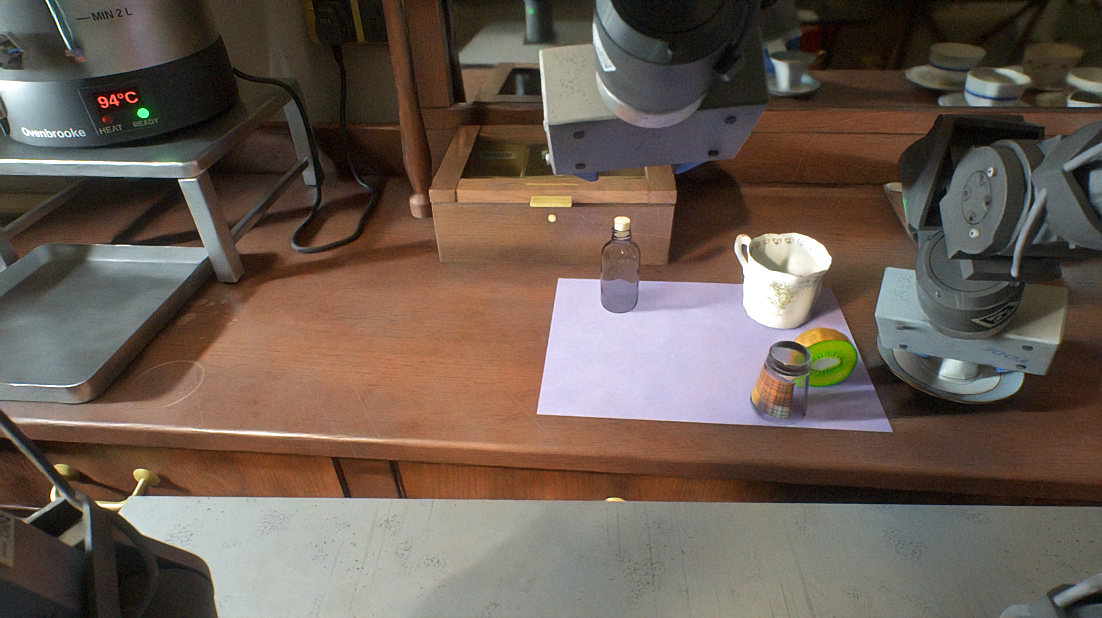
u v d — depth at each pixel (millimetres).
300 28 915
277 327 678
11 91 643
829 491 570
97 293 734
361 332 668
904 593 435
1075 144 280
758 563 455
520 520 487
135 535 283
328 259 783
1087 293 690
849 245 778
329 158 956
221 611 437
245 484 644
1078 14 764
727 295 702
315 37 894
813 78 834
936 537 467
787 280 614
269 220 865
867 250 768
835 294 700
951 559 453
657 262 752
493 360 628
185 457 627
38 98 643
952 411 560
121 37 640
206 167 678
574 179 726
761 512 488
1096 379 586
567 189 706
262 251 802
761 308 648
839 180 903
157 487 661
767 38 811
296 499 508
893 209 828
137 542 282
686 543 468
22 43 613
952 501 560
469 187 716
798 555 459
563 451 538
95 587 242
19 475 671
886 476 517
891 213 837
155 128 691
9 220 1145
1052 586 436
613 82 284
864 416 556
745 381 594
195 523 493
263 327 679
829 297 694
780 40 811
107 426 574
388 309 699
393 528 485
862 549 461
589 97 320
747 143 884
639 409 570
